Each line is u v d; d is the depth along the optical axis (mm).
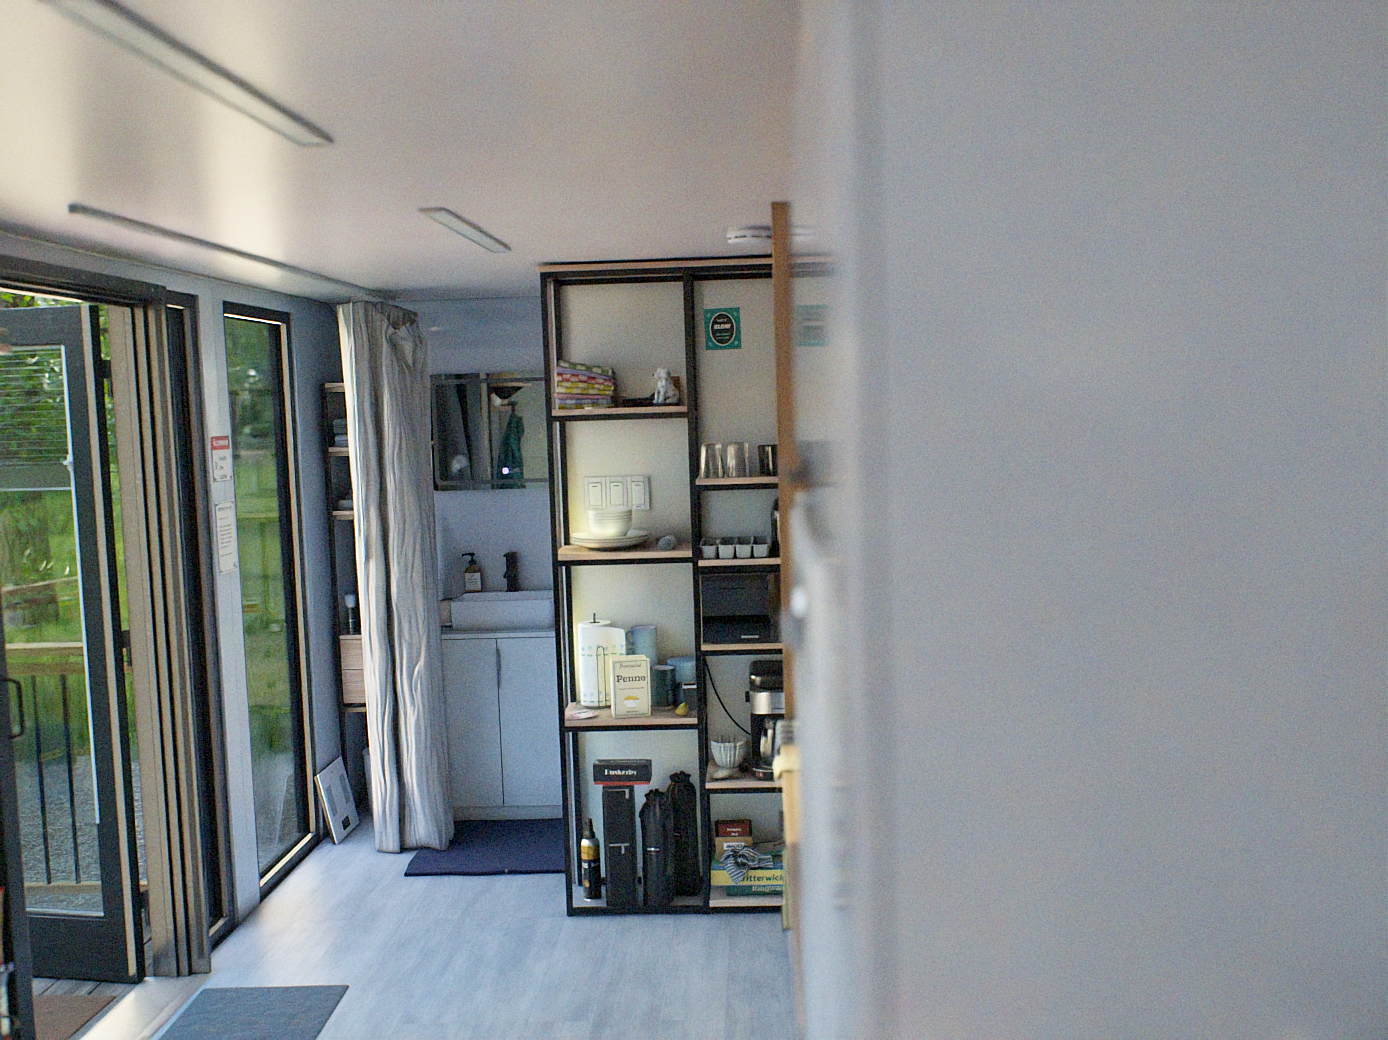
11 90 1871
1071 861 733
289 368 5200
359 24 1607
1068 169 700
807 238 1079
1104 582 718
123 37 1601
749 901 4482
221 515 4469
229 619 4519
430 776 5169
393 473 5084
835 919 923
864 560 725
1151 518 714
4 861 3053
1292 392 705
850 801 737
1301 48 689
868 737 733
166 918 4088
